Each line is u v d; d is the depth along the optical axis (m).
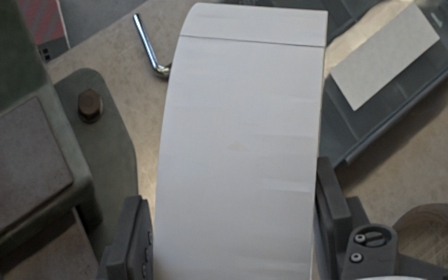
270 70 0.189
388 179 0.501
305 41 0.195
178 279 0.186
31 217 0.366
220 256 0.181
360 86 0.483
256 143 0.180
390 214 0.492
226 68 0.191
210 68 0.191
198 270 0.184
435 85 0.490
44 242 0.386
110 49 0.519
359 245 0.156
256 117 0.182
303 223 0.176
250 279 0.181
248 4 0.498
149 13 0.532
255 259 0.179
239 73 0.189
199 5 0.218
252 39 0.197
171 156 0.184
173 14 0.533
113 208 0.463
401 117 0.481
